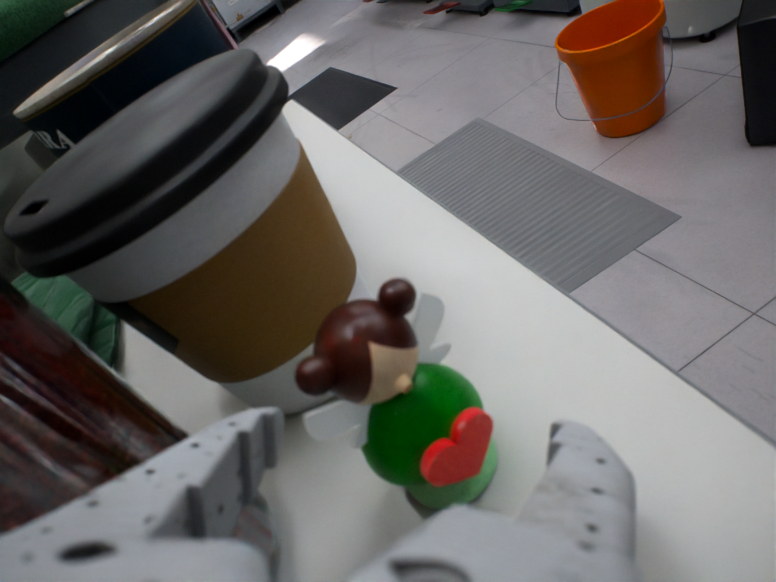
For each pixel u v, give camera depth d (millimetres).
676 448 127
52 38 447
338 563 147
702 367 948
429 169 1864
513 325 177
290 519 165
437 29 2883
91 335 299
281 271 155
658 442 130
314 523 160
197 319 152
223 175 136
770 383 876
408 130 2175
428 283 212
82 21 473
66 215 126
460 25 2760
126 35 266
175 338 160
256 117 136
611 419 140
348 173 314
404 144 2104
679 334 1012
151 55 202
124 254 135
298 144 169
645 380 143
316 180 172
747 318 971
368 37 3392
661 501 121
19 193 1351
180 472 82
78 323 278
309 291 165
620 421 138
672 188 1281
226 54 165
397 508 151
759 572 104
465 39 2588
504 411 156
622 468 85
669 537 115
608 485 79
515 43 2286
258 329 160
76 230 128
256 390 181
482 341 178
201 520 80
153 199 125
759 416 849
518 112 1868
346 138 352
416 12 3289
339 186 307
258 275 151
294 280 159
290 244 155
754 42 1091
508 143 1744
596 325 162
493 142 1788
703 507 116
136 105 174
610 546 65
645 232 1216
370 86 2716
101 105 202
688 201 1229
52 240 131
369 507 155
